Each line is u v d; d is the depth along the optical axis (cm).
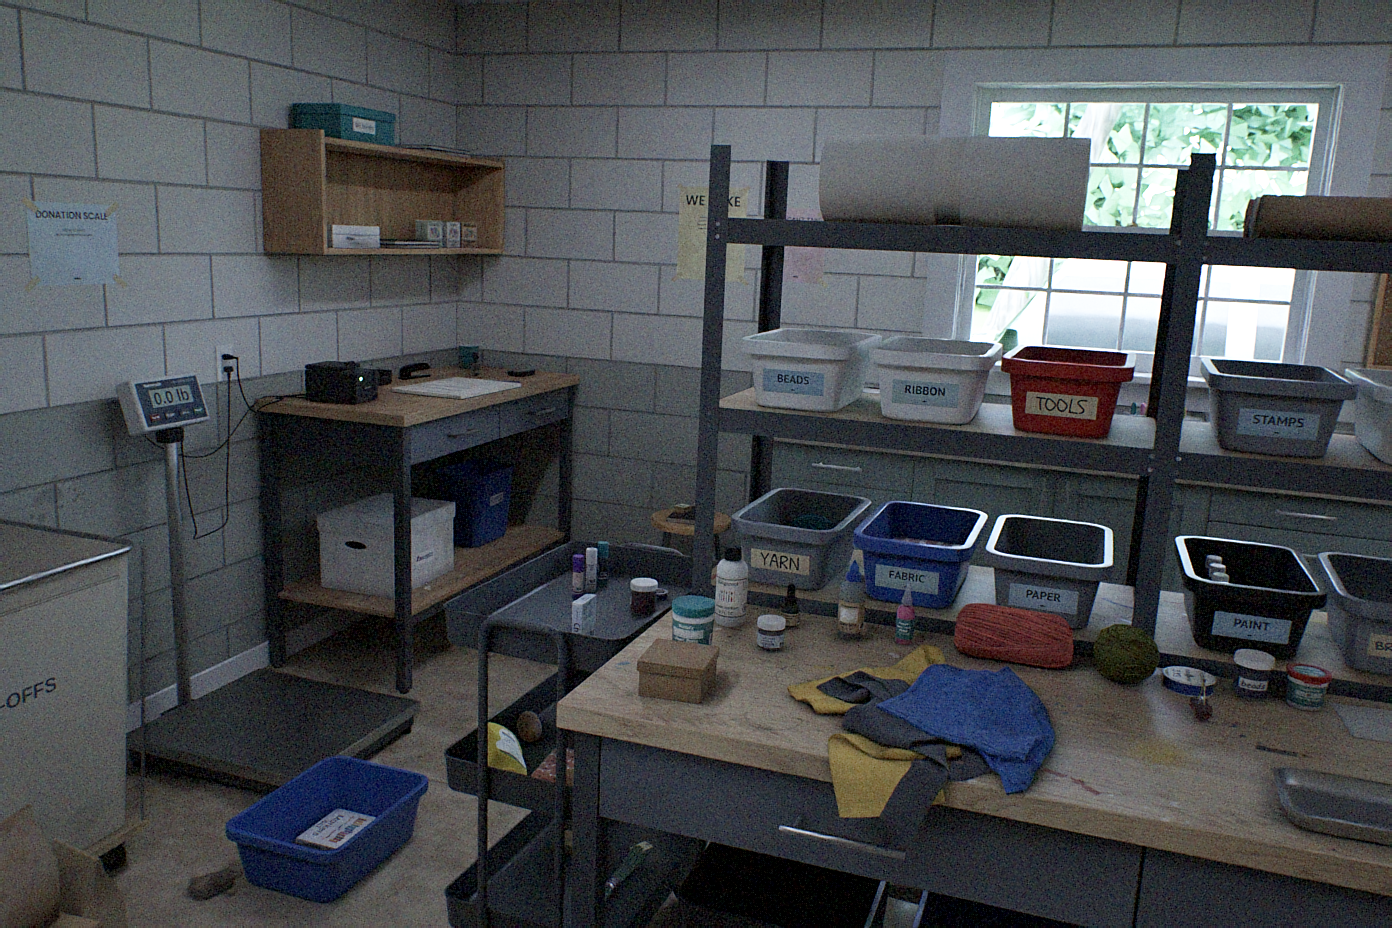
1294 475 175.2
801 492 238.1
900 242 189.2
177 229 335.3
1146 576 185.2
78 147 300.5
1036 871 143.9
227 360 359.4
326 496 414.9
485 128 465.8
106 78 306.4
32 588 230.8
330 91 393.0
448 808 303.0
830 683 168.5
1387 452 175.8
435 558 406.2
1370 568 203.8
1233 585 182.9
